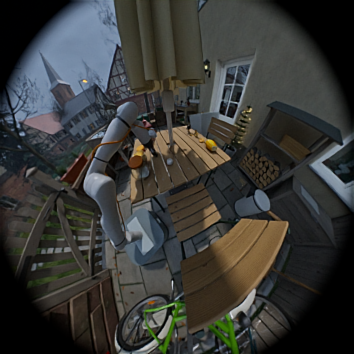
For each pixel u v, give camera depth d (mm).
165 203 1002
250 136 1002
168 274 457
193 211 518
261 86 427
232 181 1097
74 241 263
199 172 397
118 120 177
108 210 182
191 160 461
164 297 265
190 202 563
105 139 164
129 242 352
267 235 100
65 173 380
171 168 432
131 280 383
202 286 86
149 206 985
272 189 708
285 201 375
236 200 884
